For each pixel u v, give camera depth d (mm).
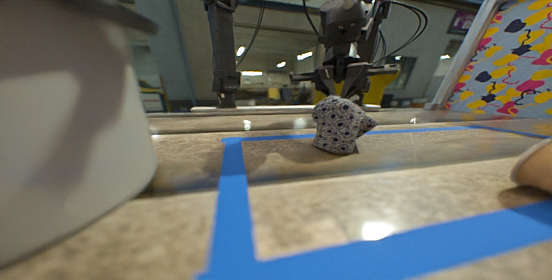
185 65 4686
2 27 62
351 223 115
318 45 5599
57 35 76
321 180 169
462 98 766
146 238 102
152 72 10509
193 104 5350
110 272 83
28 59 69
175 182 163
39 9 70
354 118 223
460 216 123
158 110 4431
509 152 252
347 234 106
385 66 265
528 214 125
